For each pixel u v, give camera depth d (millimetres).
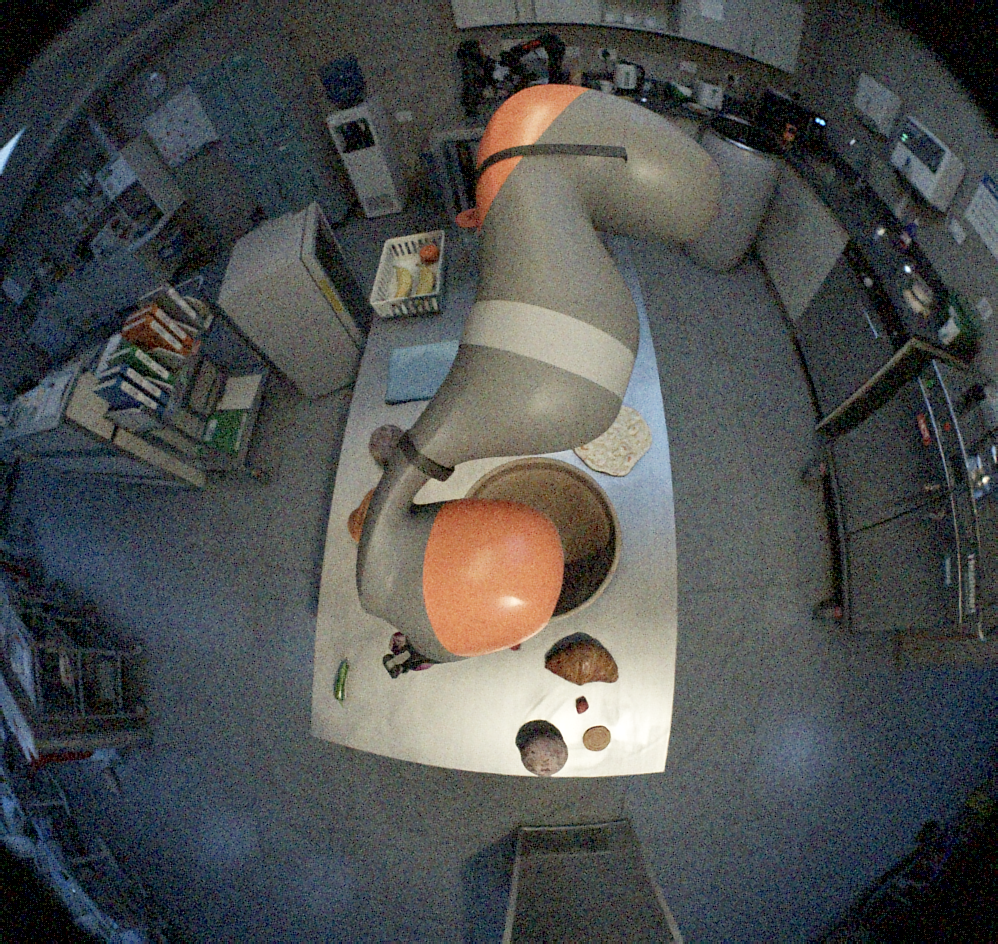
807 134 1132
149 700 1480
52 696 953
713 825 994
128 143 1402
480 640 257
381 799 1250
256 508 1814
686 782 1118
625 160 215
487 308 248
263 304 1307
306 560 1682
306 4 892
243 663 1533
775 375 1690
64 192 1412
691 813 1048
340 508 824
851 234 942
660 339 1844
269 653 1542
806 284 1449
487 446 262
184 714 1445
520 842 1013
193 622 1635
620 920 479
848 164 1060
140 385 1074
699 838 980
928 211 605
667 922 412
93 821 973
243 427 1756
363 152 1974
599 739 589
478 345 249
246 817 1206
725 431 1629
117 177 1491
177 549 1803
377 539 268
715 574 1424
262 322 1388
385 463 802
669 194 227
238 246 1337
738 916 643
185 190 2188
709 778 1102
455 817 1196
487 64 1223
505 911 948
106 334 1629
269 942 741
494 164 231
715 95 1272
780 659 1234
